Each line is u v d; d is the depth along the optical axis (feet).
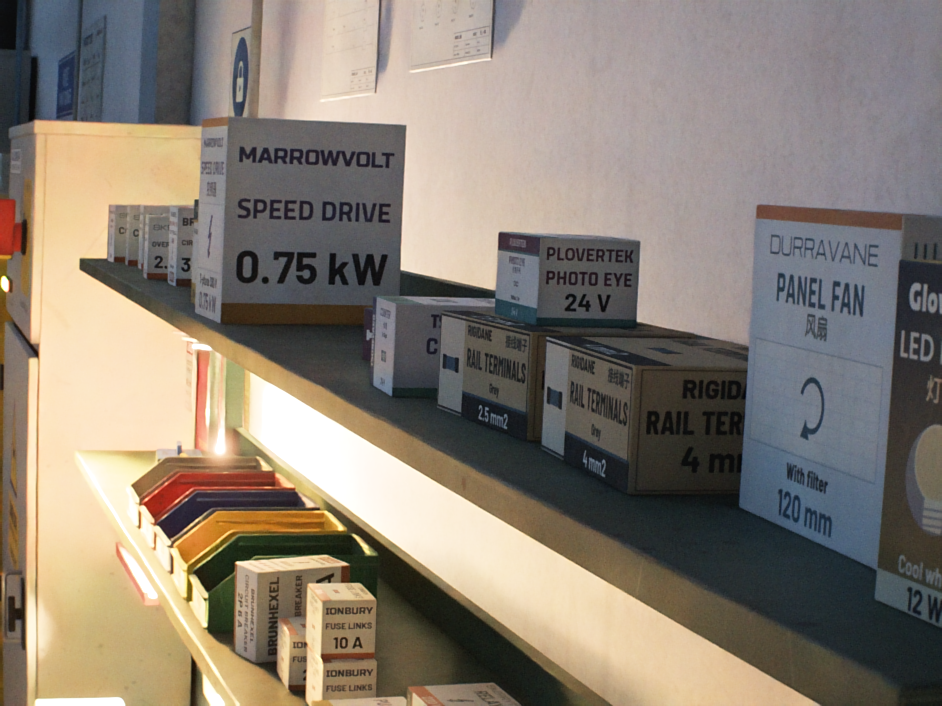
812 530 2.371
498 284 3.528
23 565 11.296
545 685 4.871
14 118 25.007
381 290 5.557
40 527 11.016
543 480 2.790
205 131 5.651
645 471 2.685
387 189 5.531
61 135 10.818
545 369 3.103
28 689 11.100
